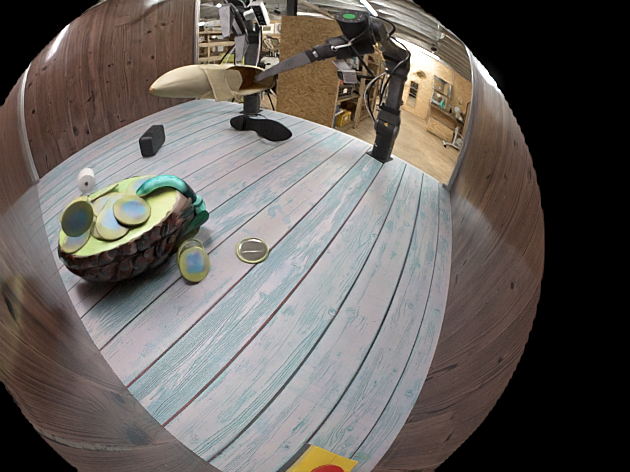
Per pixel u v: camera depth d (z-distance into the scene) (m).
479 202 0.330
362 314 0.348
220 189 0.553
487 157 0.293
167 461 0.122
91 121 0.765
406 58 0.377
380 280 0.392
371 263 0.418
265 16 0.345
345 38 0.273
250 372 0.289
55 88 0.475
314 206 0.522
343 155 0.712
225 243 0.441
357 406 0.246
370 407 0.242
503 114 0.134
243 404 0.257
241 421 0.239
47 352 0.110
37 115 0.474
